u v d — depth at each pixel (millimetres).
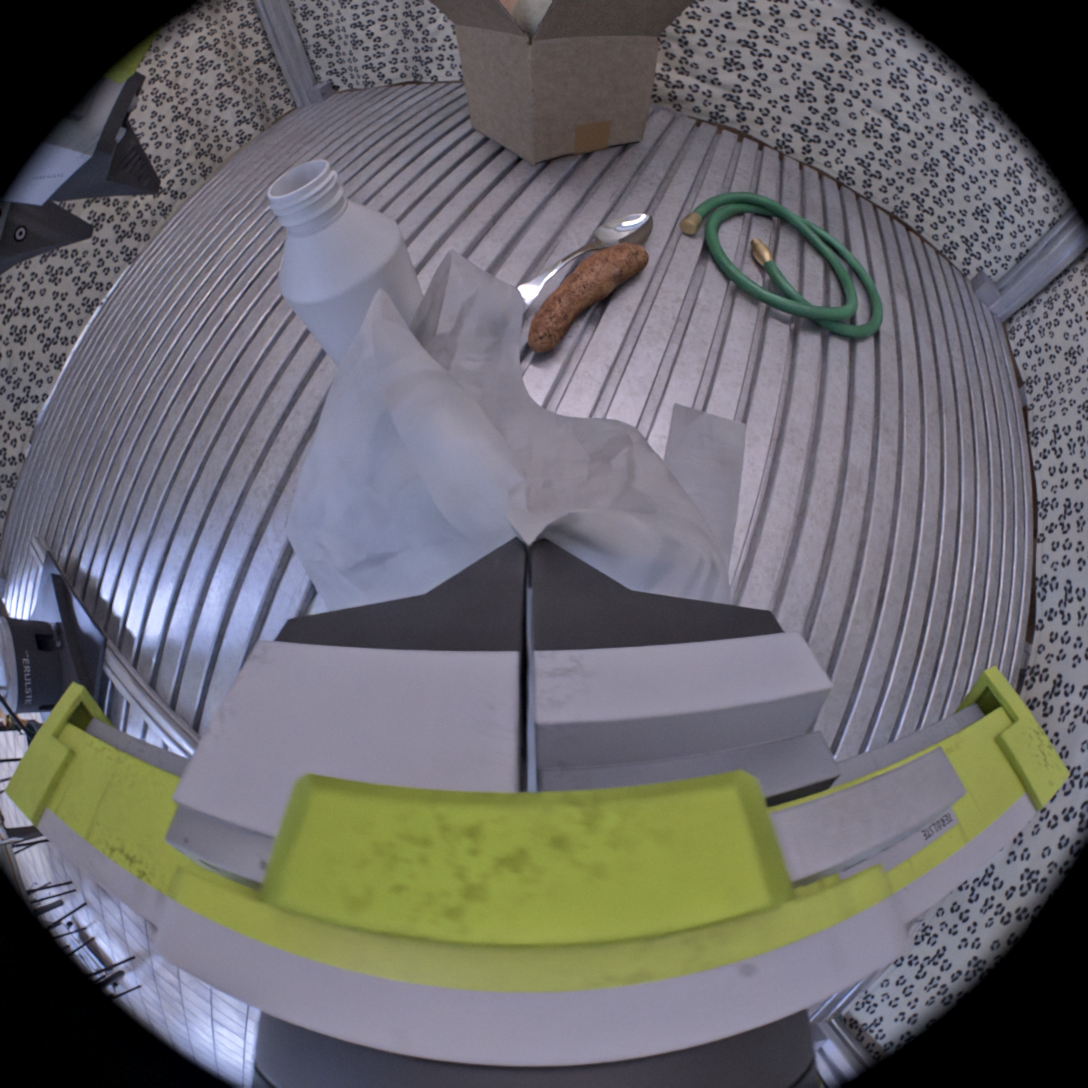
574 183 336
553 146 325
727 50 247
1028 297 239
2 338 188
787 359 303
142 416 298
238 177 392
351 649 51
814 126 296
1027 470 269
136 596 262
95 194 52
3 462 261
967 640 239
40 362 282
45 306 249
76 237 74
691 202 345
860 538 272
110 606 264
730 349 291
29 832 388
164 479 283
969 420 281
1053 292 186
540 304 301
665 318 297
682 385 285
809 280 309
